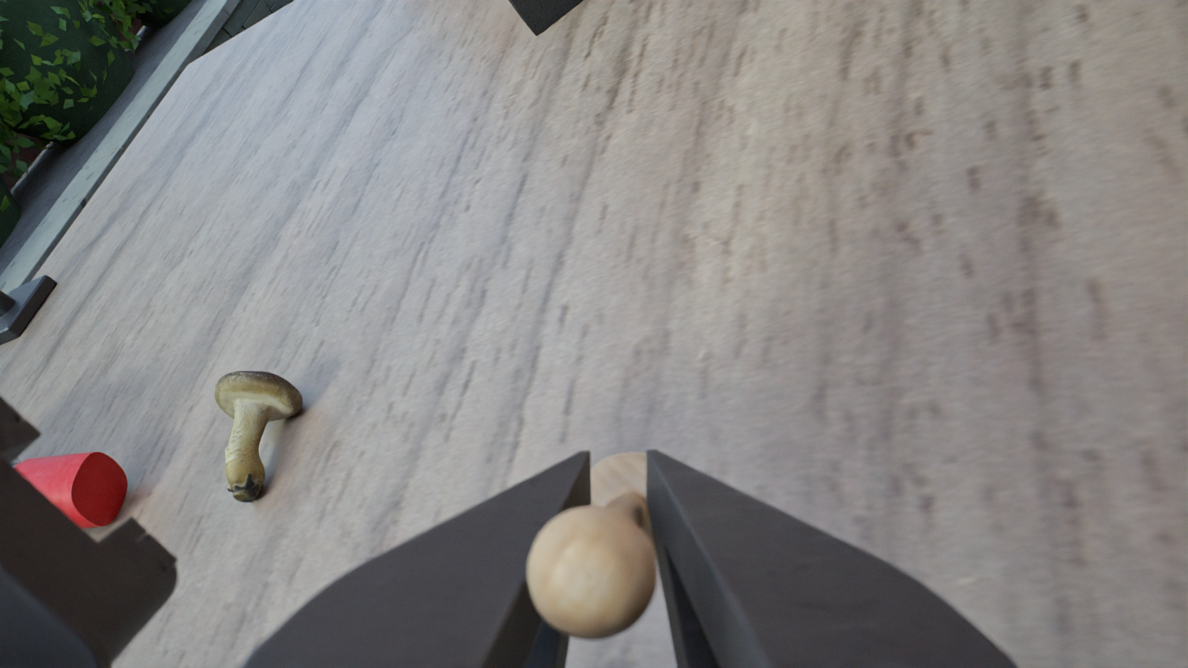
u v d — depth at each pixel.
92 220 0.815
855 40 0.352
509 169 0.442
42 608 0.084
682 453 0.272
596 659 0.244
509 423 0.324
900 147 0.301
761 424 0.262
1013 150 0.274
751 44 0.391
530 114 0.466
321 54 0.740
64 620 0.084
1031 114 0.279
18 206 4.313
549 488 0.121
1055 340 0.228
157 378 0.520
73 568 0.091
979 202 0.269
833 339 0.267
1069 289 0.235
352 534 0.335
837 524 0.230
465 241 0.422
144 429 0.488
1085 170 0.255
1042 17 0.302
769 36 0.387
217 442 0.434
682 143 0.374
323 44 0.755
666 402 0.289
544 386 0.326
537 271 0.374
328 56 0.726
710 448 0.267
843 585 0.085
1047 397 0.220
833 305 0.275
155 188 0.766
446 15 0.631
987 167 0.275
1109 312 0.225
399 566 0.092
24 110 4.195
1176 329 0.213
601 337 0.326
